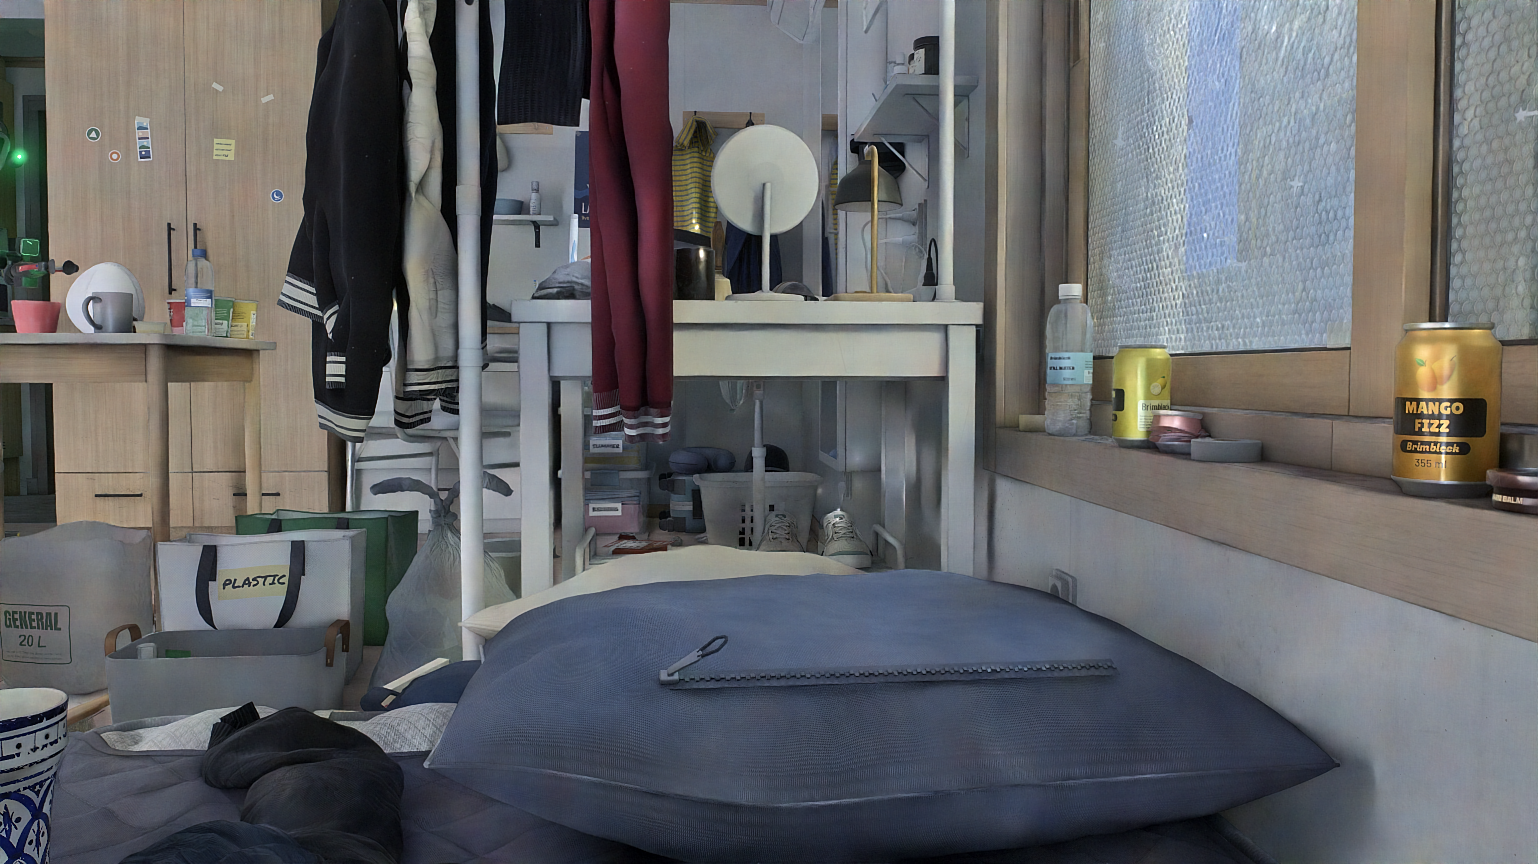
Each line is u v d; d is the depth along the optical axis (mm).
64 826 824
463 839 814
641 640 773
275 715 929
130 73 3859
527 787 669
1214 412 1154
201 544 2065
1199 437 1146
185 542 2135
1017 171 1715
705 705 731
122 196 3876
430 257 1476
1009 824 754
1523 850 648
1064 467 1409
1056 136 1698
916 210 2295
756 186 1763
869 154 1800
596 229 1332
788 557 1647
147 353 2278
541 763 669
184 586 2053
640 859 780
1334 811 842
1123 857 786
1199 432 1143
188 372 2426
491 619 1417
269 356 3947
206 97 3886
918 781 732
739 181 1760
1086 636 869
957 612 943
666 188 1289
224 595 2062
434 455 3990
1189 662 876
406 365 1640
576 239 2032
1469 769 695
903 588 1031
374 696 1314
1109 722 770
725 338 1719
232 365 2665
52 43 3831
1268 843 939
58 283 3871
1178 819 805
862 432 2745
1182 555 1105
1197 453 1048
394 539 2522
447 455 4126
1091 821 770
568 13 1500
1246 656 978
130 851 789
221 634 1977
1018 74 1708
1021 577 1639
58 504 3905
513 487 4193
